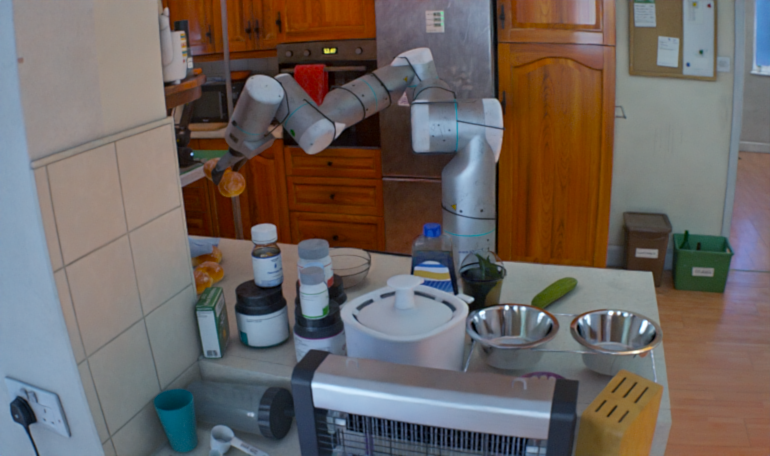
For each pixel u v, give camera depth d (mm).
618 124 3573
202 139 3803
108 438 929
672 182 3568
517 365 1056
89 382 888
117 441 948
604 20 2872
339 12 3285
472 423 751
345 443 969
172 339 1101
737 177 5786
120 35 919
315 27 3360
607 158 3083
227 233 3962
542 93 3090
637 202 3678
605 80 2965
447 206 1459
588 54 2952
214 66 4287
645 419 806
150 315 1038
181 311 1127
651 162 3576
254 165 3743
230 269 1631
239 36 3807
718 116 3353
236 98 3848
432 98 1470
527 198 3286
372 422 826
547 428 721
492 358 1065
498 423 740
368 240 3658
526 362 1055
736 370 2567
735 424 2195
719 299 3272
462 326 1029
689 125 3431
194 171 3019
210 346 1179
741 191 5308
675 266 3459
